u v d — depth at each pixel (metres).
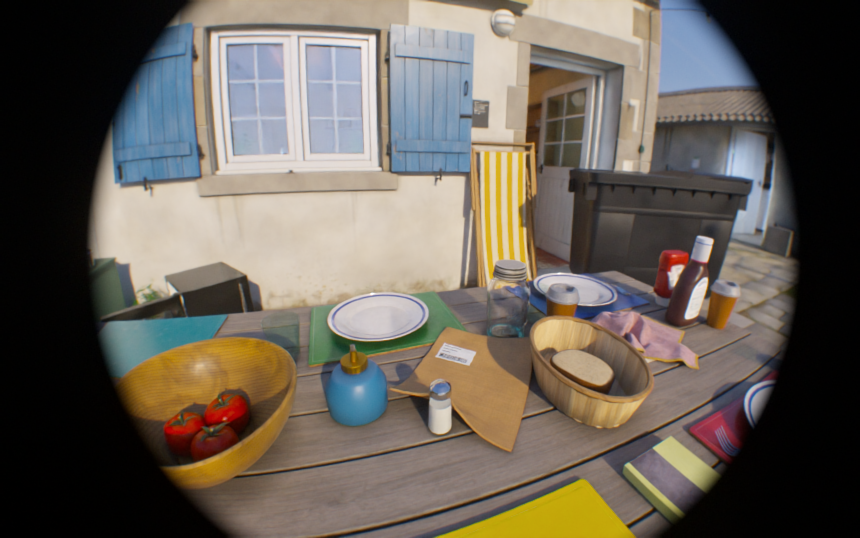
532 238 2.653
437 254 2.662
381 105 2.207
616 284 1.050
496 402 0.521
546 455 0.420
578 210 2.388
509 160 2.559
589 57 2.605
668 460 0.375
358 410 0.455
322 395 0.531
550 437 0.451
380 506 0.347
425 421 0.484
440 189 2.511
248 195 2.094
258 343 0.495
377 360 0.635
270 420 0.337
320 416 0.484
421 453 0.425
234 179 2.008
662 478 0.349
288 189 2.137
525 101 2.517
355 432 0.457
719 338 0.698
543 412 0.509
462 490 0.371
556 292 0.682
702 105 6.051
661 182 1.883
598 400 0.431
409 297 0.868
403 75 2.119
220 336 0.690
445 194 2.536
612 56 2.644
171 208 1.949
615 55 2.650
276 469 0.384
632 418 0.479
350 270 2.469
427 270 2.675
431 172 2.451
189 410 0.431
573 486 0.365
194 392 0.453
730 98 5.632
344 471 0.391
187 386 0.451
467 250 2.740
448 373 0.592
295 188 2.149
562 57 2.671
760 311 2.358
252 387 0.481
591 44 2.550
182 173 1.854
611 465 0.397
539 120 4.285
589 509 0.332
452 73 2.212
